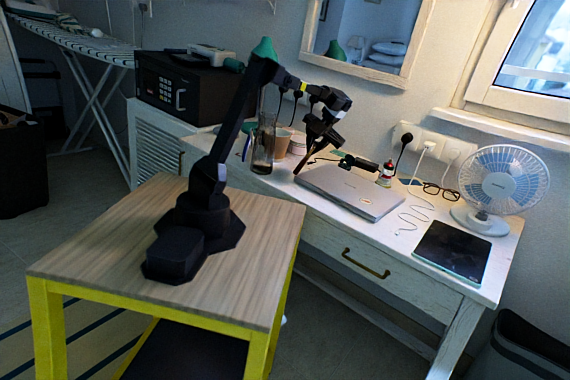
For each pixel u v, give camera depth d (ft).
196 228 2.697
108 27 7.888
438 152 4.356
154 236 2.774
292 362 4.812
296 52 5.287
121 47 6.670
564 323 4.252
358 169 4.626
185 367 3.636
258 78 2.575
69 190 7.502
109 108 8.834
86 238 2.644
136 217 2.951
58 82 8.900
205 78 4.735
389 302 5.528
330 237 3.570
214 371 3.643
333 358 4.970
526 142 3.791
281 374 4.642
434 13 4.105
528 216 4.113
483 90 4.118
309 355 4.945
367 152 5.038
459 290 2.910
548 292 4.234
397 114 4.643
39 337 2.582
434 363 3.316
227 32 5.968
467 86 4.262
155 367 3.597
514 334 4.329
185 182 3.581
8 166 6.079
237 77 5.188
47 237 6.203
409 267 3.140
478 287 2.880
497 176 3.408
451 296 2.988
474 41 4.093
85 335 4.717
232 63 5.193
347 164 4.580
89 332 4.758
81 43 6.257
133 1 7.017
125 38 7.654
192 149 4.468
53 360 2.684
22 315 4.891
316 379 4.665
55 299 2.497
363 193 3.850
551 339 4.177
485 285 2.934
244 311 2.270
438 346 4.987
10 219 6.489
